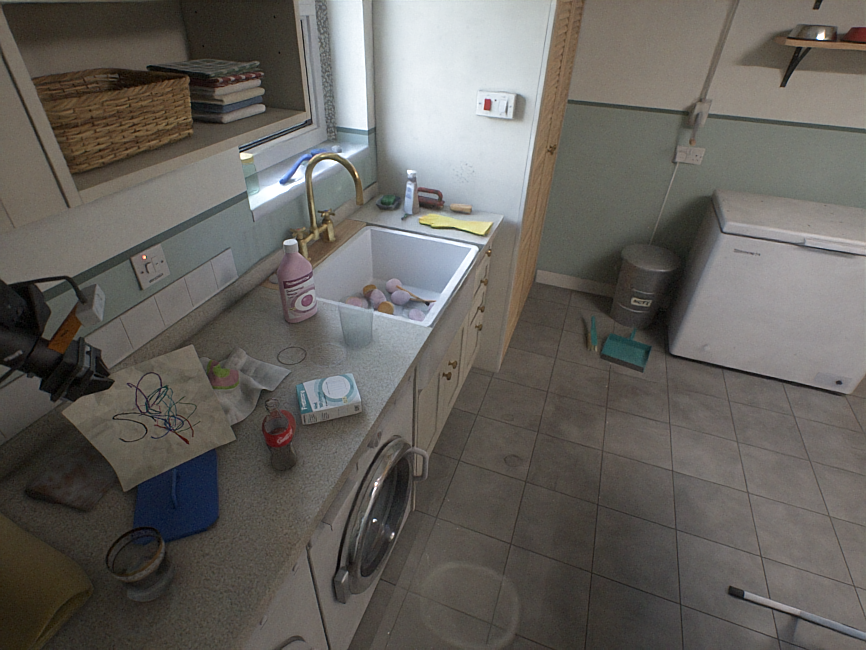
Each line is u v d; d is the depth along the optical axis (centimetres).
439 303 148.4
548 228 316.8
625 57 250.7
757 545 182.2
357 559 119.7
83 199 64.6
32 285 71.8
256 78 100.3
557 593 165.4
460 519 187.2
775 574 173.2
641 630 156.6
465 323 199.1
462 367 216.5
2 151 54.6
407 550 176.3
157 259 114.2
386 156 211.4
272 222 154.3
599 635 155.0
